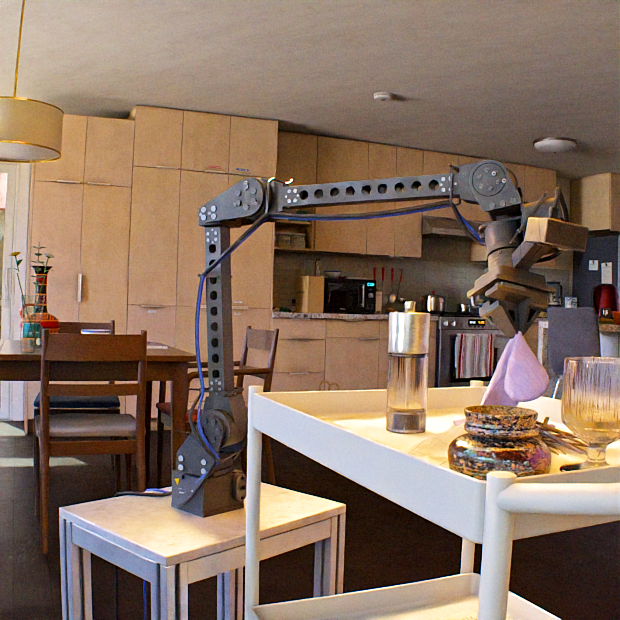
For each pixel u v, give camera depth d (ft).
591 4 10.167
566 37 11.600
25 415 15.747
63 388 8.485
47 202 15.909
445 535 9.642
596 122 16.894
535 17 10.867
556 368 12.850
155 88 15.484
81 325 12.758
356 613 3.595
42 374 8.400
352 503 11.240
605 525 9.979
